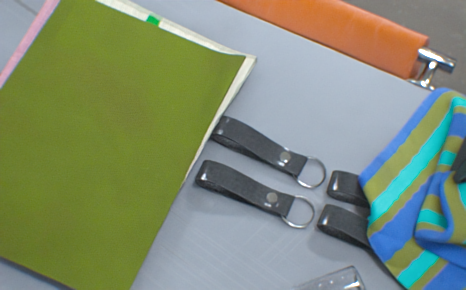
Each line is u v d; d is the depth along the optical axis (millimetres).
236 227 1017
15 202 1002
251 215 1022
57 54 1071
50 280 987
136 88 1058
